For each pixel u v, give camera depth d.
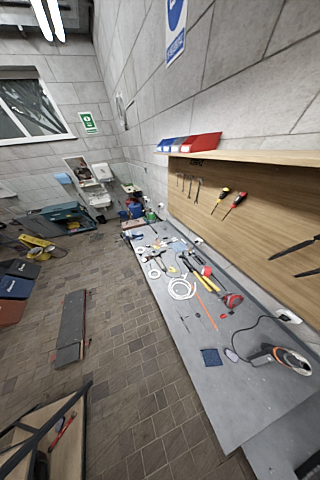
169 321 0.764
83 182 2.396
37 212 2.364
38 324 1.499
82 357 1.172
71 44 1.277
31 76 1.406
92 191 2.665
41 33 1.186
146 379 1.070
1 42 1.163
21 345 1.348
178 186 0.969
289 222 0.417
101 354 1.227
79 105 1.627
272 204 0.439
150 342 1.265
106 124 1.862
